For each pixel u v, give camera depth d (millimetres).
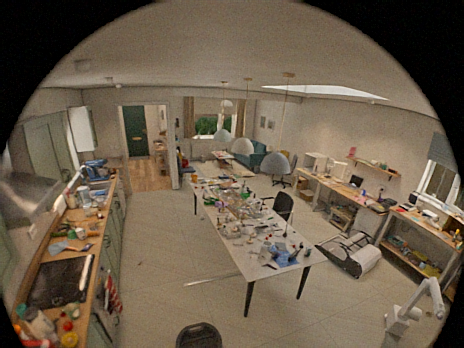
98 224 2282
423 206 3114
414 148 3079
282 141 6557
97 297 1572
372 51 621
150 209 4519
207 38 771
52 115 1684
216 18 542
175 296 2617
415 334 2182
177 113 6877
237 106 7269
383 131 3547
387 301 2650
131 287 2688
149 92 4130
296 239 2509
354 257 3039
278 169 1918
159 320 2315
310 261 2177
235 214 2963
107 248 2322
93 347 1347
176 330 2227
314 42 693
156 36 725
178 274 2941
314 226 4262
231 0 404
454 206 2700
